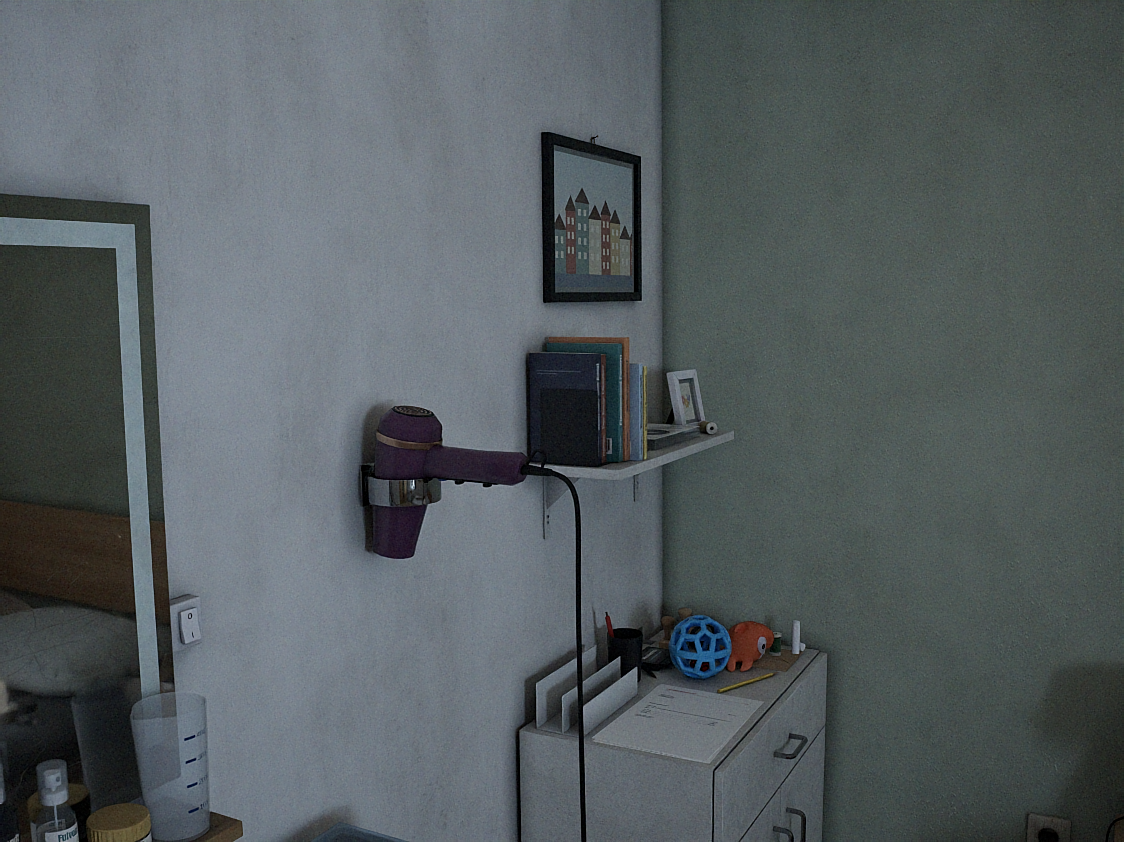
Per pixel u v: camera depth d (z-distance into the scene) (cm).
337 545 145.8
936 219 211.4
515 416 186.2
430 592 165.7
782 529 233.2
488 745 182.8
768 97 224.9
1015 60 201.3
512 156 181.6
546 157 189.8
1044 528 207.5
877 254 217.6
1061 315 202.2
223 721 128.2
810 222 223.5
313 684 142.5
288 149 134.0
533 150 187.7
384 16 149.5
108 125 110.1
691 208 235.6
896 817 227.3
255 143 128.9
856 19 214.6
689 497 242.8
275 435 134.3
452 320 167.9
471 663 177.0
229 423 127.3
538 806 189.0
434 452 143.6
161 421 118.2
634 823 180.1
